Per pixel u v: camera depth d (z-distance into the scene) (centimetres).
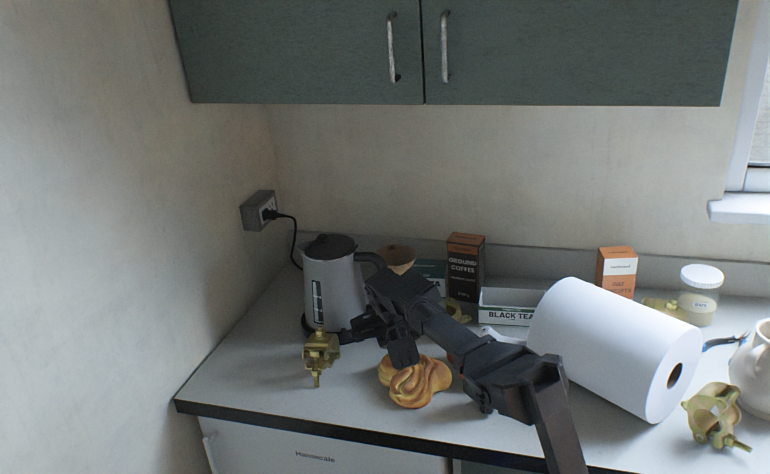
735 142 139.6
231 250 150.6
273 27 116.5
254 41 118.9
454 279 152.7
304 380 132.5
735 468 104.4
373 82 116.1
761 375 108.8
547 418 71.9
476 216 160.2
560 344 117.7
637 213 148.0
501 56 107.5
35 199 94.9
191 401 129.2
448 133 151.7
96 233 107.6
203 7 118.5
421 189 160.9
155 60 119.2
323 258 135.1
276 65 120.0
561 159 146.9
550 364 74.1
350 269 138.2
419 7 107.7
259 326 151.7
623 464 106.8
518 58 106.8
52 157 97.5
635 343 108.5
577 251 155.1
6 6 87.9
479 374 78.8
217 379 134.9
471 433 115.7
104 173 108.4
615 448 110.1
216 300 145.7
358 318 109.9
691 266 139.5
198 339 139.7
